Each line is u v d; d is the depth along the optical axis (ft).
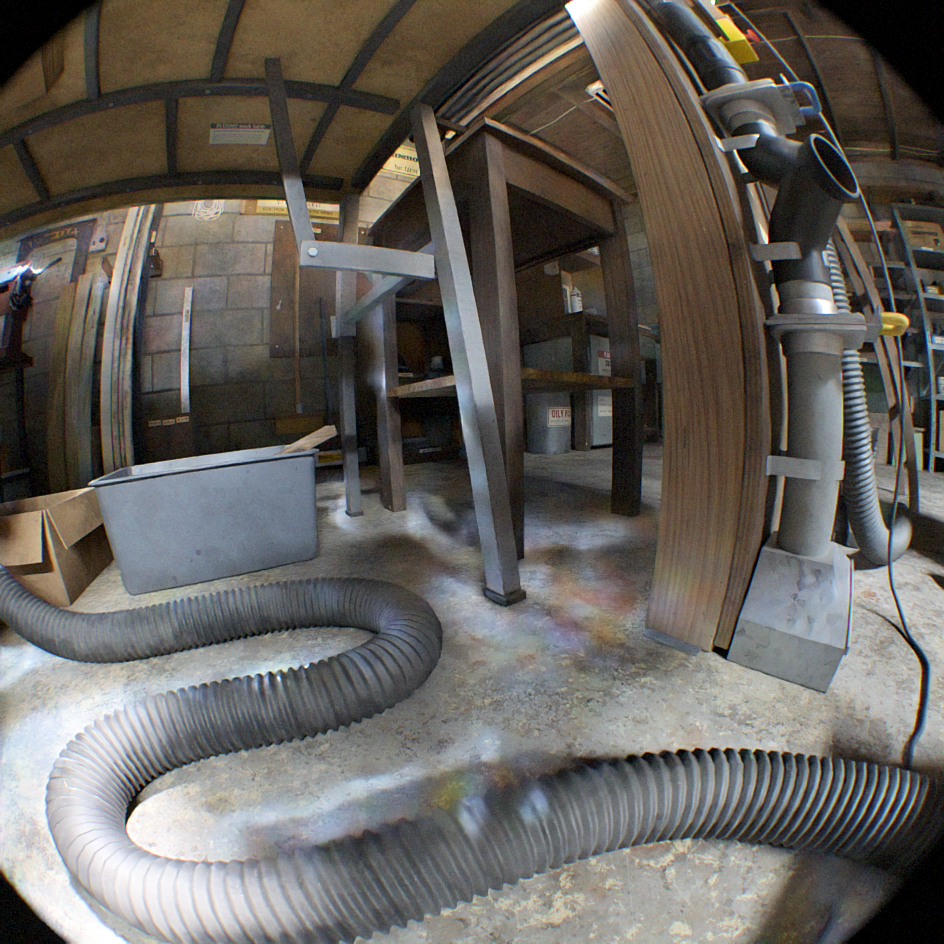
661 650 1.105
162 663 1.017
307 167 2.038
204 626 1.128
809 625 0.732
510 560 1.576
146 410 4.736
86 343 3.691
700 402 0.993
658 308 1.044
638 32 0.571
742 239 0.733
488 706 0.955
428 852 0.371
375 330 3.059
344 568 2.020
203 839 0.409
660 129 0.780
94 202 1.382
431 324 7.058
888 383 2.280
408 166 6.487
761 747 0.573
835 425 0.734
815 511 0.804
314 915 0.239
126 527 1.445
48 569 1.159
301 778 0.666
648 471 4.679
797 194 0.547
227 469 1.760
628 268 2.379
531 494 3.675
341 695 0.802
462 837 0.397
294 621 1.310
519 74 3.948
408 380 6.752
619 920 0.272
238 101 1.137
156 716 0.579
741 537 0.926
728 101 0.574
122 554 1.439
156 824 0.392
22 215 0.830
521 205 2.055
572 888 0.373
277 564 2.012
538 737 0.816
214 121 1.233
